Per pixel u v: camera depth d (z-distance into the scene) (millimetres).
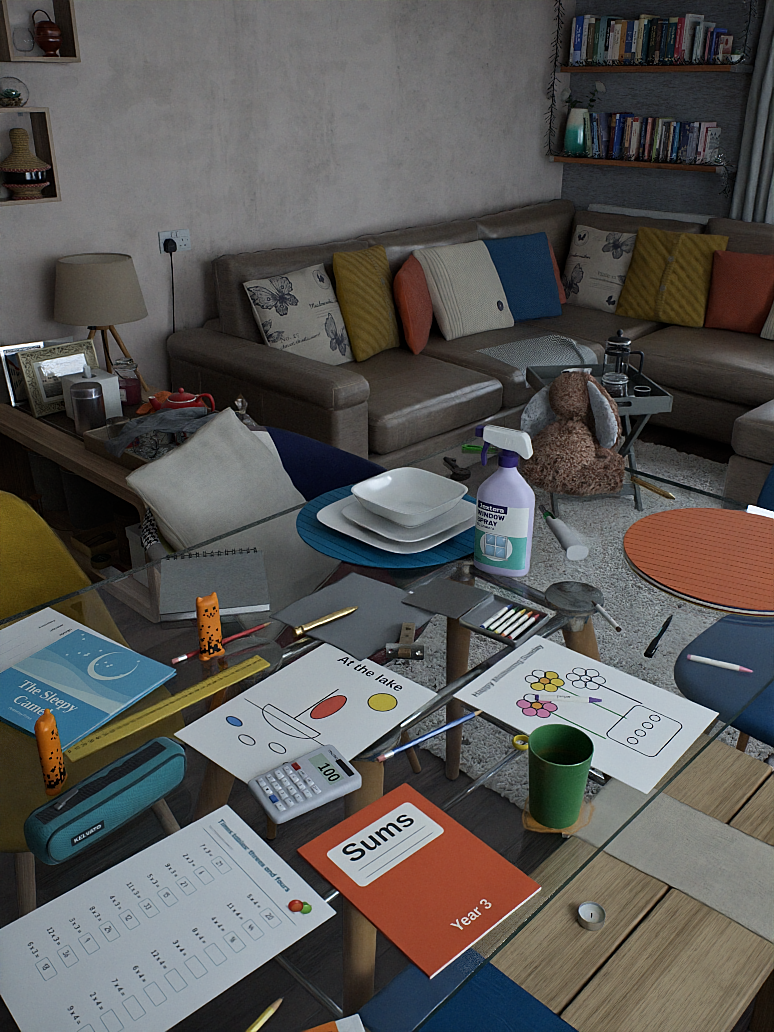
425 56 4463
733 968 1229
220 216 3904
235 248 4008
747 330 4382
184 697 1271
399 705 1260
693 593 1509
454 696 1280
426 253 4285
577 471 1874
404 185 4623
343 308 3860
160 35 3472
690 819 1477
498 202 5188
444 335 4282
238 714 1241
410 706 1258
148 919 936
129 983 868
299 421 3342
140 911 945
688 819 1477
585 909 1307
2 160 3199
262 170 3986
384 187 4530
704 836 1444
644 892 1345
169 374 3960
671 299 4556
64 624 1447
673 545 1667
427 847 1021
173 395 3053
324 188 4262
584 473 1870
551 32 5075
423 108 4558
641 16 4702
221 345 3596
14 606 1765
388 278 4071
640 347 4314
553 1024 1153
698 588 1524
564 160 5191
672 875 1371
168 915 940
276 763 1151
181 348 3718
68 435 3088
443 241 4457
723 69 4438
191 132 3688
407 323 4038
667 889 1358
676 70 4598
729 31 4626
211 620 1334
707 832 1451
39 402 3236
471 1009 1171
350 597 1525
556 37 5118
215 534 1863
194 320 3968
